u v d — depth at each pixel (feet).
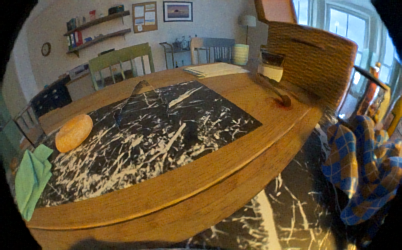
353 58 0.392
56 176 0.235
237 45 1.434
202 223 0.237
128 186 0.303
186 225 0.232
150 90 0.862
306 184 0.280
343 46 0.431
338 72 0.589
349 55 0.415
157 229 0.215
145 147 0.427
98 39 3.405
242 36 8.047
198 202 0.284
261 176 0.337
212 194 0.303
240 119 0.560
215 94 0.773
